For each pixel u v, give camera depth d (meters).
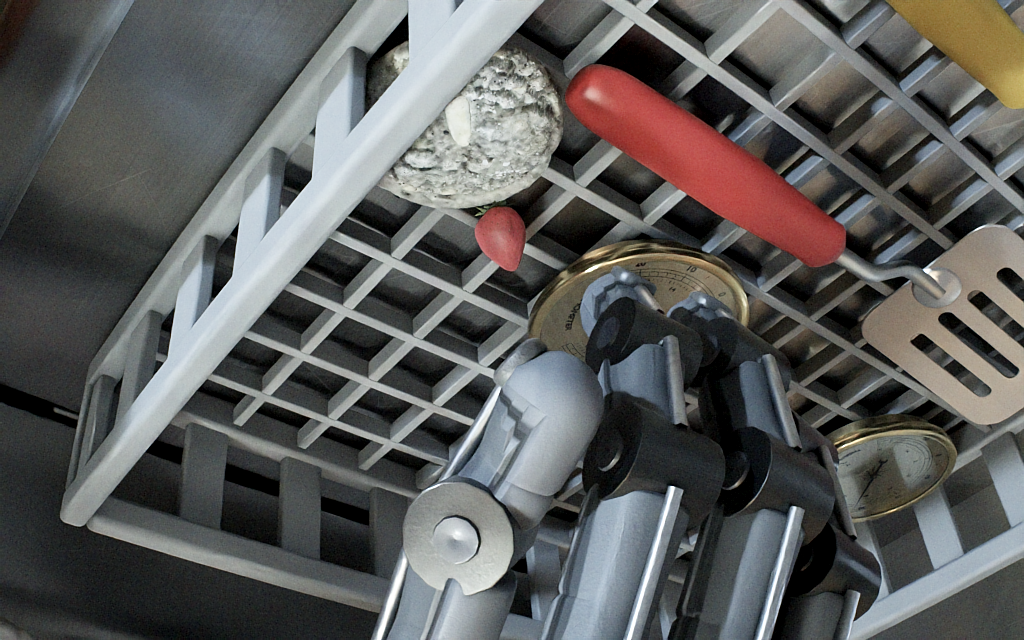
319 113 0.389
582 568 0.128
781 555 0.134
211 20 0.401
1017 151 0.475
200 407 0.565
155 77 0.418
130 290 0.511
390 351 0.544
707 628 0.132
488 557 0.124
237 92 0.429
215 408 0.572
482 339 0.562
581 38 0.424
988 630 0.694
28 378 0.555
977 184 0.488
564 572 0.128
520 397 0.124
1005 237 0.504
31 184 0.453
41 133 0.369
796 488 0.137
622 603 0.124
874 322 0.549
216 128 0.442
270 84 0.428
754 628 0.132
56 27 0.335
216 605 0.577
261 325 0.525
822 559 0.145
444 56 0.309
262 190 0.410
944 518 0.656
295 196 0.467
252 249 0.392
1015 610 0.684
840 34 0.418
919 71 0.433
